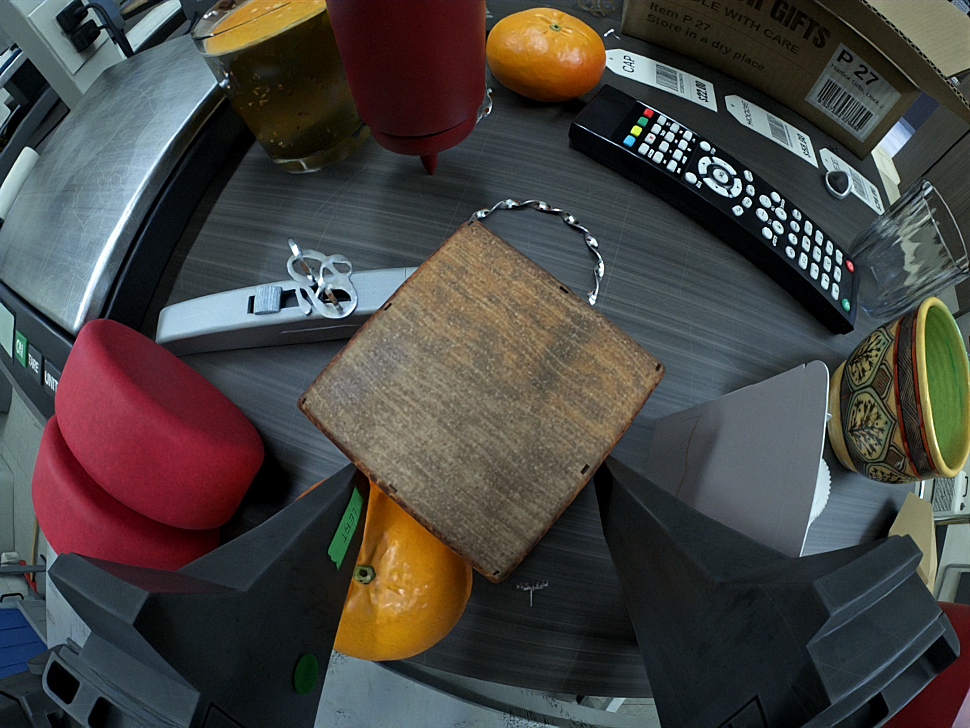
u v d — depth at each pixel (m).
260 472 0.172
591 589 0.160
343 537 0.087
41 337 0.146
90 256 0.137
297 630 0.064
